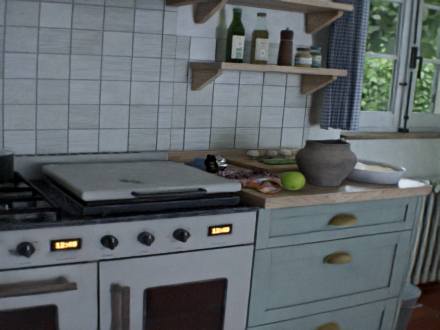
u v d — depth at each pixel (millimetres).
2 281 1270
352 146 2501
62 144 1896
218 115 2142
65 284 1288
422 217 2678
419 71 2612
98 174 1614
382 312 1932
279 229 1620
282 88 2243
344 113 2293
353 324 1878
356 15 2216
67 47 1821
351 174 1847
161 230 1435
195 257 1497
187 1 1801
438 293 2868
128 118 1987
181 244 1472
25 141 1836
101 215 1408
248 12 2102
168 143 2076
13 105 1788
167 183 1525
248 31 2122
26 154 1853
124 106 1963
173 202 1498
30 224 1265
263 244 1597
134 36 1914
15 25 1726
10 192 1618
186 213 1445
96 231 1354
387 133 2633
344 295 1813
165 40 1969
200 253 1501
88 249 1356
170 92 2029
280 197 1553
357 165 1963
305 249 1675
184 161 2100
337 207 1692
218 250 1526
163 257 1453
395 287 1916
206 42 2044
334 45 2175
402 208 1839
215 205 1561
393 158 2639
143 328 1475
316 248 1695
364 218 1768
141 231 1409
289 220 1629
